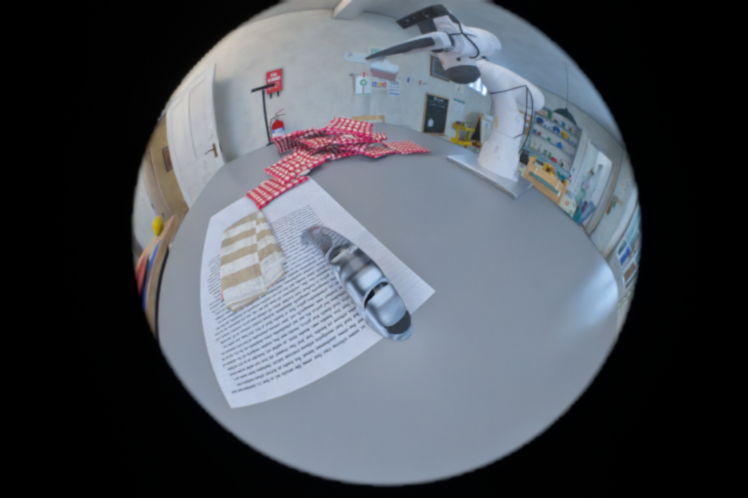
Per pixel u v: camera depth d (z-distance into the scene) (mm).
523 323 139
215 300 133
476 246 236
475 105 2573
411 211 290
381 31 882
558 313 132
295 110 1272
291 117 1302
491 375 101
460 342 137
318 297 171
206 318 107
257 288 161
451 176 415
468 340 137
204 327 95
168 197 848
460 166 483
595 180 1814
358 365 121
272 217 269
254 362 96
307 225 255
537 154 2191
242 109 859
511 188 378
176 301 88
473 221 279
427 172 419
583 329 85
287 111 1225
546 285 174
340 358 124
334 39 794
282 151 585
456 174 429
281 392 81
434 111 2240
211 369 55
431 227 263
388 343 139
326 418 71
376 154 442
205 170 810
